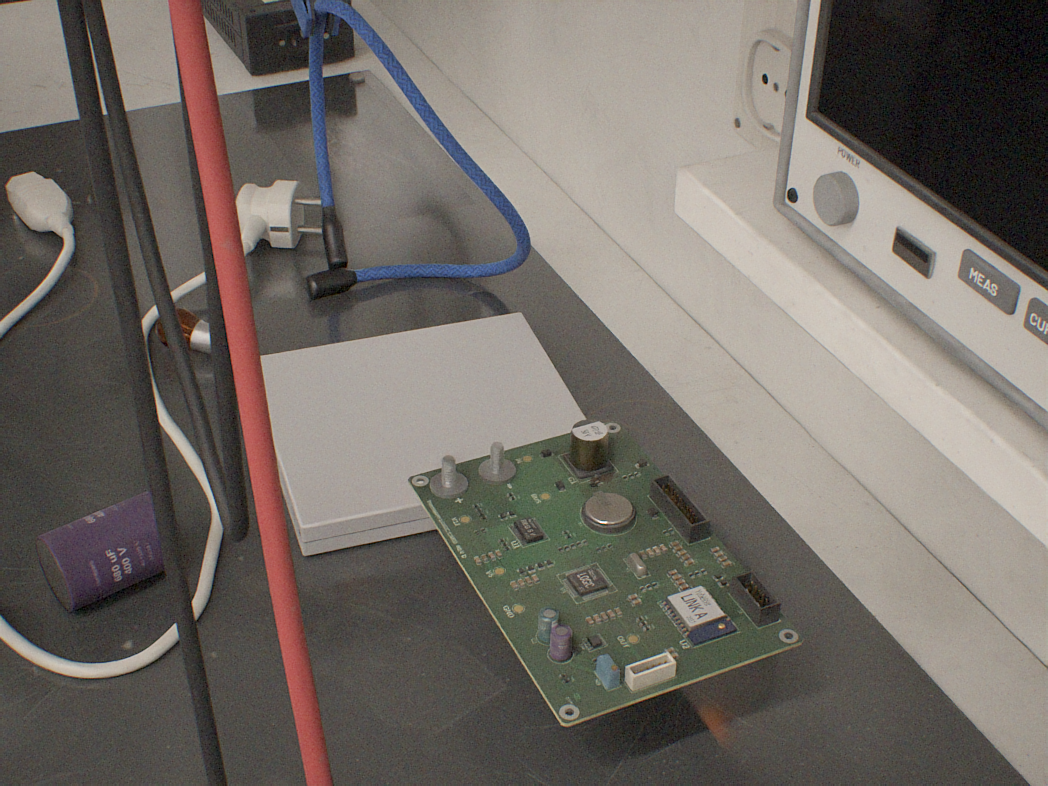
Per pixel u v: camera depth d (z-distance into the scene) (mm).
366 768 571
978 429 336
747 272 412
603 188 903
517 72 979
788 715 596
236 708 595
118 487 705
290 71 1098
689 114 786
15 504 694
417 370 754
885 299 377
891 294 359
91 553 622
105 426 744
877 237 361
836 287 381
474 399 734
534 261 879
